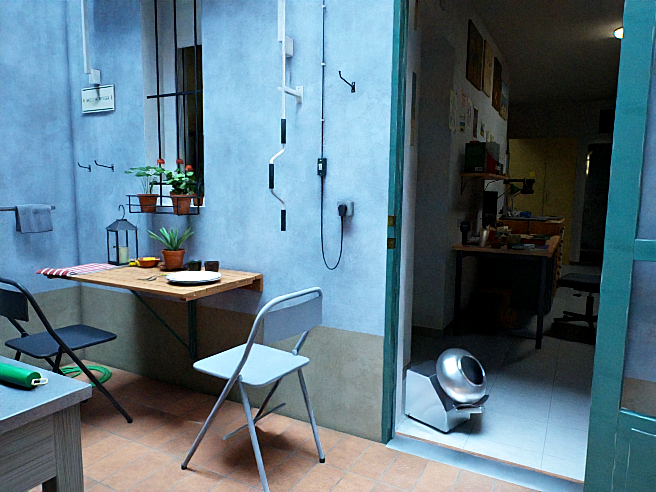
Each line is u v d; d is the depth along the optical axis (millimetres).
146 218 2808
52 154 2952
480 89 4347
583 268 7499
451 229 3809
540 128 8300
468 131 4108
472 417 2480
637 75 1546
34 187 2869
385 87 2029
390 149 2048
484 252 3708
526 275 4655
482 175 3840
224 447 2158
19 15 2727
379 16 2010
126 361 3026
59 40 2941
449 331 3970
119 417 2426
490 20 4277
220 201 2526
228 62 2409
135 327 2952
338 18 2099
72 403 740
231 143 2452
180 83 2847
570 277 4110
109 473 1950
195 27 2524
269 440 2224
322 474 1964
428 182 3711
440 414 2304
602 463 1711
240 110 2404
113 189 2922
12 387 752
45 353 2054
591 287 3851
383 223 2096
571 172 7628
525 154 7924
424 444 2199
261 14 2287
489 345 3653
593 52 5199
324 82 2164
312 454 2111
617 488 1685
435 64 3594
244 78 2372
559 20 4254
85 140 3001
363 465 2032
